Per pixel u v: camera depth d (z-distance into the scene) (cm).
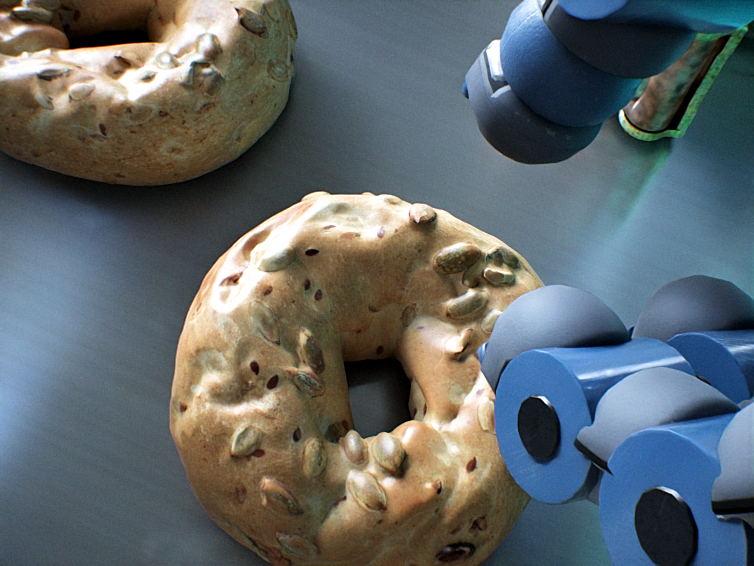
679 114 28.4
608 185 28.1
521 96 16.2
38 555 21.5
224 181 26.6
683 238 27.5
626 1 13.7
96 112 23.7
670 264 27.1
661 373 13.0
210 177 26.6
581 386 13.0
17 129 24.1
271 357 21.1
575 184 27.9
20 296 24.3
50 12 25.8
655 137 28.4
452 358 22.1
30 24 25.2
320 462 20.6
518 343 14.2
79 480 22.3
